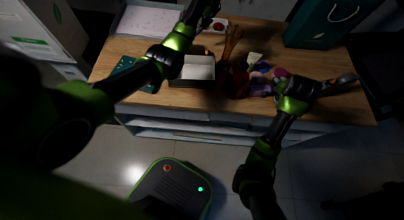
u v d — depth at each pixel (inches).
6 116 6.02
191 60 32.88
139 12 38.61
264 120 34.38
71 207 3.54
